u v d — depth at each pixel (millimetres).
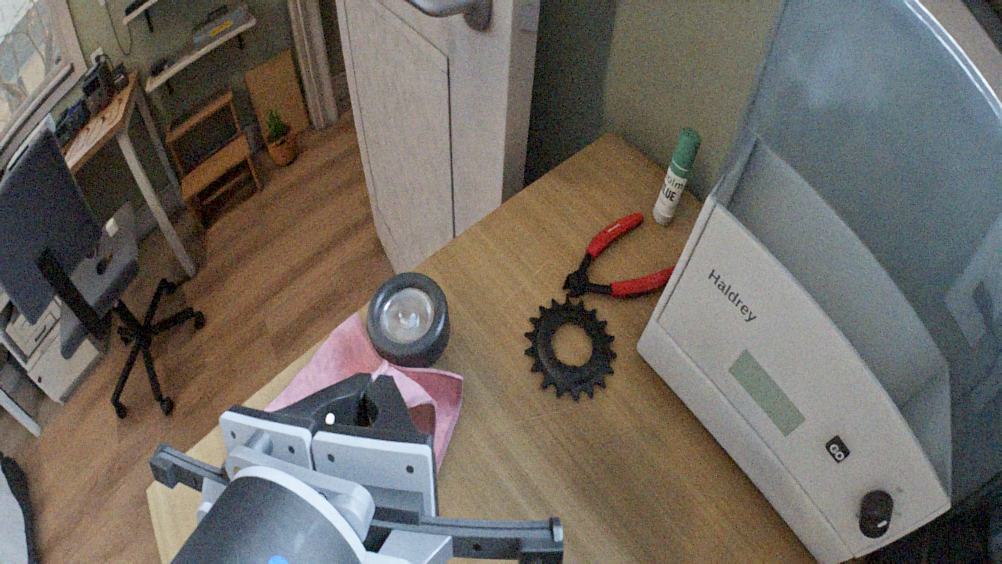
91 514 714
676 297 226
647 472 238
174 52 1222
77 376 943
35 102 612
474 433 252
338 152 1848
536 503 227
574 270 333
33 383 802
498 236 351
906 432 101
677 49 352
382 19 591
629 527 218
